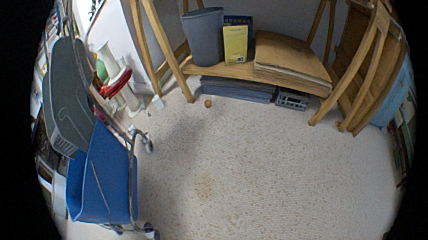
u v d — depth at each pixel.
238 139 0.617
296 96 0.608
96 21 0.374
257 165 0.529
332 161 0.452
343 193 0.322
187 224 0.389
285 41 0.656
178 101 0.817
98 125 0.231
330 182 0.391
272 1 0.675
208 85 0.763
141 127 0.710
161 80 0.913
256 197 0.444
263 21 0.830
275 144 0.578
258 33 0.744
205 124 0.688
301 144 0.554
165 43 0.496
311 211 0.345
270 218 0.379
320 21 0.596
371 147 0.365
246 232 0.359
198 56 0.594
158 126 0.705
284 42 0.642
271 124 0.649
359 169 0.342
